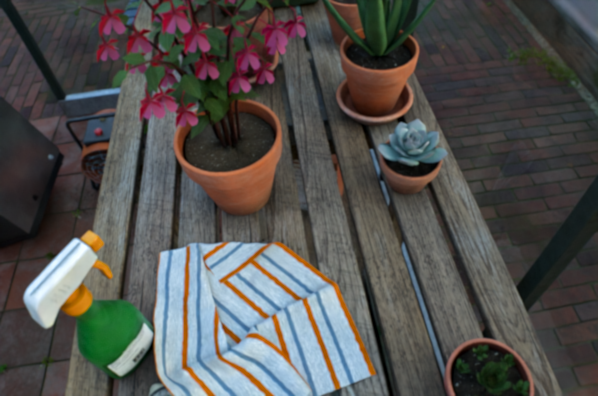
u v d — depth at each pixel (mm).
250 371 564
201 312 609
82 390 557
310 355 574
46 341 1416
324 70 952
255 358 565
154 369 572
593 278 1471
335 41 1007
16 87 2284
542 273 654
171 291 635
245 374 563
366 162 782
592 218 530
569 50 2156
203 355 579
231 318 609
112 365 523
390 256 662
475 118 1981
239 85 511
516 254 1546
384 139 815
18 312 1483
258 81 587
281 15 1098
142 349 561
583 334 1355
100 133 1594
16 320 1465
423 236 681
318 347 580
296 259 663
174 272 653
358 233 690
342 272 648
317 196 738
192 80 487
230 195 644
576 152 1830
